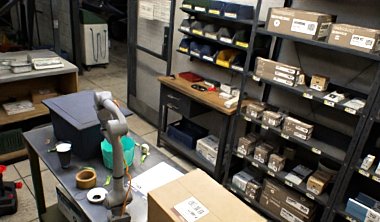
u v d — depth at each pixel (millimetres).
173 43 3593
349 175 1956
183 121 3581
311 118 2536
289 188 2435
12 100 3177
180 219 1091
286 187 2443
